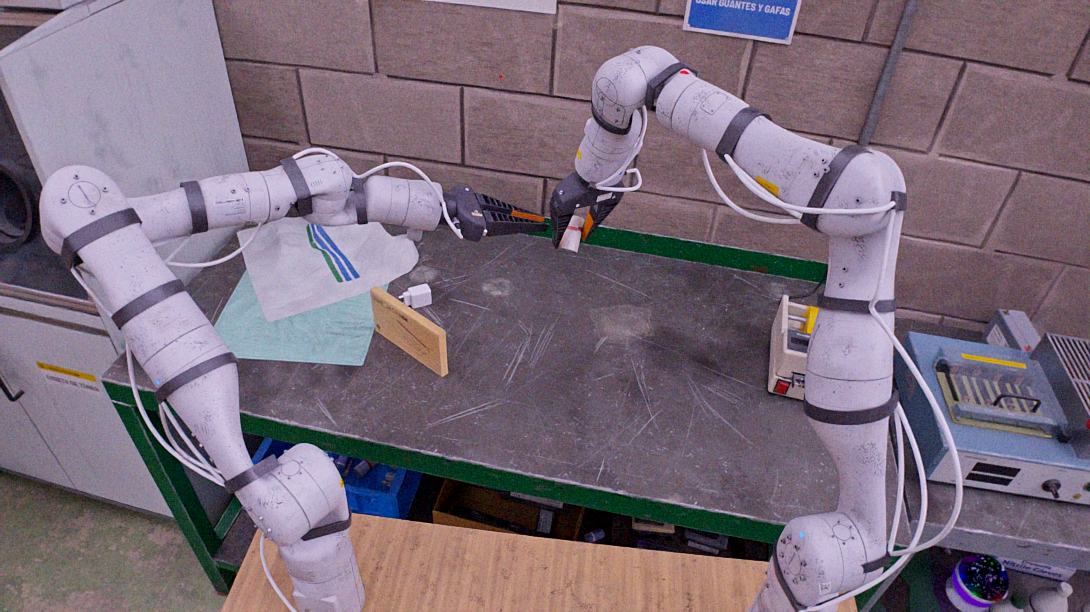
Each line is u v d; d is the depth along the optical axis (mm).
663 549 1706
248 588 1008
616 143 919
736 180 1494
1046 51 1184
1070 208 1357
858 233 672
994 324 1517
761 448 1215
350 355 1345
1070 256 1422
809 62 1302
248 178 887
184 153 1484
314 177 927
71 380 1520
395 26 1433
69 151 1166
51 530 1924
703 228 1592
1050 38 1169
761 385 1336
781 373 1273
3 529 1911
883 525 747
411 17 1413
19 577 1802
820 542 746
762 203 1514
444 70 1475
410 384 1296
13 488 2021
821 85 1324
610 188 990
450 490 1809
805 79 1324
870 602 1366
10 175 1264
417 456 1190
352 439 1201
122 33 1233
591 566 1068
